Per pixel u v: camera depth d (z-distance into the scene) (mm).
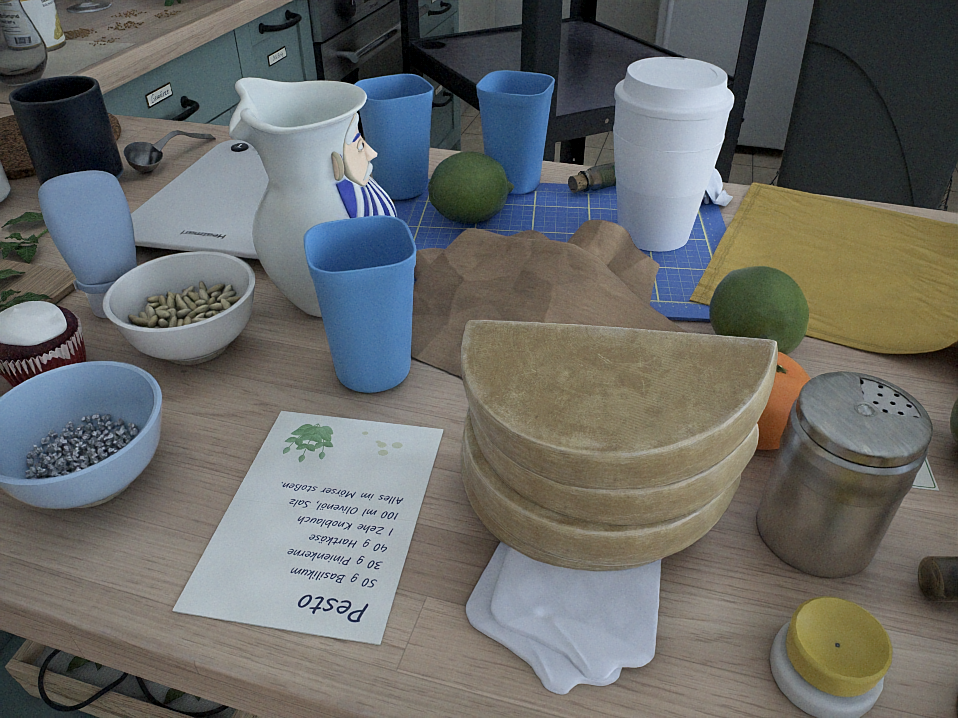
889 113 1913
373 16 1903
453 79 1735
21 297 556
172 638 352
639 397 304
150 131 858
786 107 2874
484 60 1821
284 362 518
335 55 1747
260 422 471
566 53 1869
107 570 383
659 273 602
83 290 545
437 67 1793
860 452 327
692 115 541
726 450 302
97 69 1063
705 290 580
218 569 382
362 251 483
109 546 395
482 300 539
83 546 394
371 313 445
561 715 323
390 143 659
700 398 299
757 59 2802
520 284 534
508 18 3602
